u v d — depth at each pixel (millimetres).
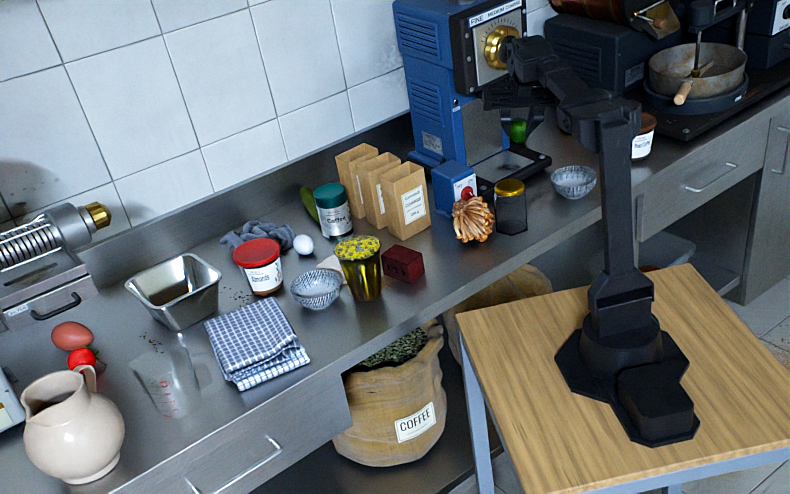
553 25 2343
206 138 1912
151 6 1729
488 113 2031
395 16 1949
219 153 1947
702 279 1605
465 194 1922
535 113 1617
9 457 1476
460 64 1837
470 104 1982
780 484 2229
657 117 2173
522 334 1534
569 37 2317
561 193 1942
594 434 1315
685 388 1374
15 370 1673
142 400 1553
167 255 1945
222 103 1903
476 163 2078
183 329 1714
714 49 2279
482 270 1763
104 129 1765
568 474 1256
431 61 1920
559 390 1403
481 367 1473
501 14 1836
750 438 1276
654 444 1276
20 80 1636
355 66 2087
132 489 1402
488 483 1852
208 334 1631
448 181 1904
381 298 1724
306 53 1987
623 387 1316
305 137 2076
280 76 1968
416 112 2067
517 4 1851
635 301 1349
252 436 1555
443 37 1846
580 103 1287
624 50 2230
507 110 1606
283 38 1935
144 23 1733
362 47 2079
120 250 1870
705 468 1271
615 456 1274
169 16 1758
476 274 1754
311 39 1981
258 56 1914
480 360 1488
